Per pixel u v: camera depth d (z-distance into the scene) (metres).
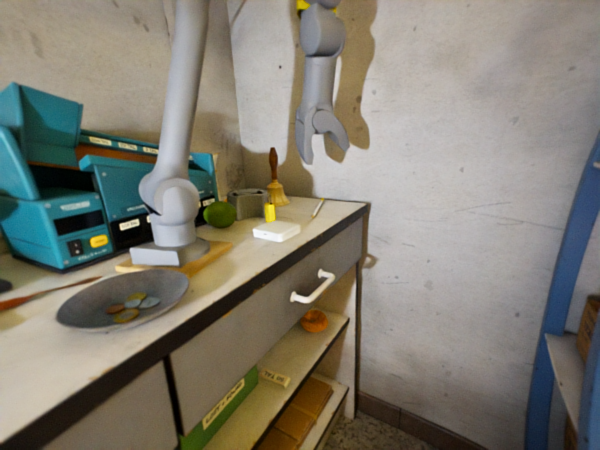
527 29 0.652
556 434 0.852
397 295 0.957
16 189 0.480
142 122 0.790
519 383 0.853
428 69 0.746
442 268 0.864
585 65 0.632
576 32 0.629
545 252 0.735
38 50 0.626
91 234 0.526
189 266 0.496
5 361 0.335
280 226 0.654
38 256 0.522
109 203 0.543
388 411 1.093
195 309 0.399
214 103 0.974
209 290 0.443
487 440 0.949
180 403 0.393
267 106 0.999
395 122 0.816
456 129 0.752
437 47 0.726
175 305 0.410
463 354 0.906
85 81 0.681
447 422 0.998
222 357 0.447
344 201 0.913
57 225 0.485
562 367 0.652
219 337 0.436
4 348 0.353
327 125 0.674
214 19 0.935
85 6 0.678
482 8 0.674
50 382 0.300
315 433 0.932
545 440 0.825
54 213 0.480
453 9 0.695
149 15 0.777
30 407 0.280
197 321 0.391
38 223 0.484
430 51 0.735
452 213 0.810
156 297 0.423
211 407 0.443
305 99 0.663
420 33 0.735
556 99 0.656
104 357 0.324
